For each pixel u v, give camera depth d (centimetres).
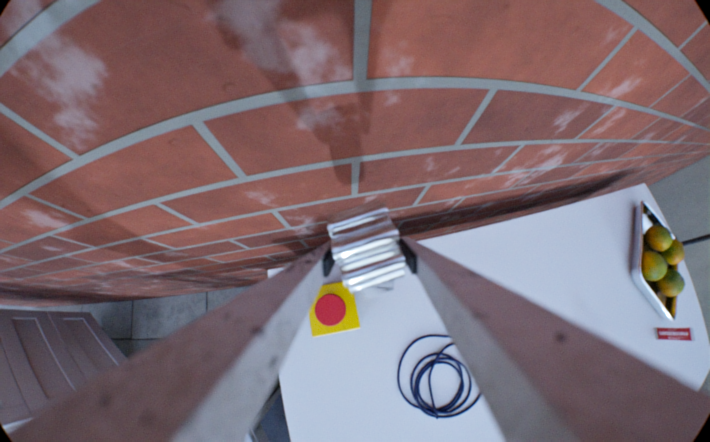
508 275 31.2
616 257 32.0
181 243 27.5
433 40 8.8
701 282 65.4
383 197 27.2
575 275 30.8
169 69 7.2
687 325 23.2
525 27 7.9
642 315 26.2
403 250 8.1
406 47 9.1
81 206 13.1
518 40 8.7
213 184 16.6
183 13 5.4
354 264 7.2
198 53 7.1
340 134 14.6
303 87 10.4
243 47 7.5
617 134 20.0
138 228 20.0
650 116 15.8
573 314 27.9
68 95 5.7
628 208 37.5
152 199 15.9
